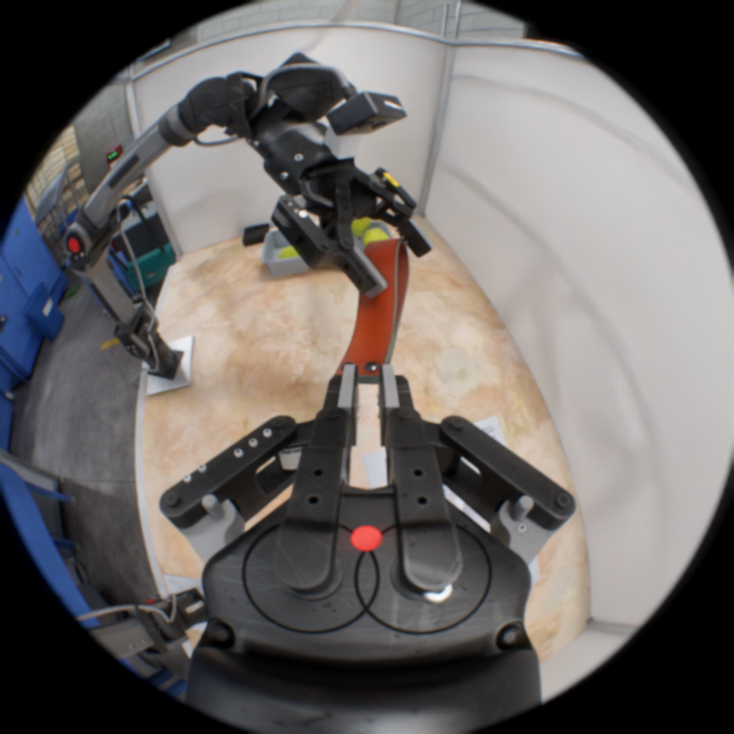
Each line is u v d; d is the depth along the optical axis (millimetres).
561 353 456
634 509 227
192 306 617
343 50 273
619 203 194
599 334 341
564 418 466
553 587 298
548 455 464
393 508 61
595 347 357
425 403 518
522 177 391
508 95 262
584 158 212
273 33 161
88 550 578
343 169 188
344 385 114
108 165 1666
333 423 91
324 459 69
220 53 166
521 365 577
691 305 114
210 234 727
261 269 690
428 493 58
